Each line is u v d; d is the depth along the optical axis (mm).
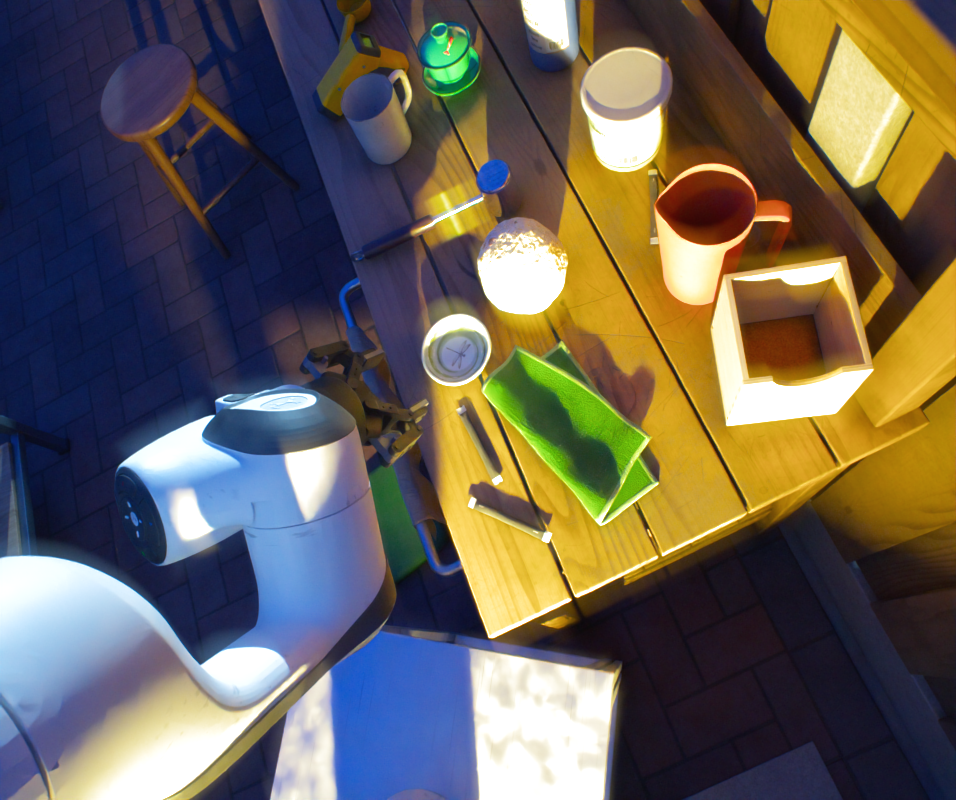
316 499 427
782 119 730
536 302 798
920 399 674
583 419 797
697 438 768
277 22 1156
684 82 903
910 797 1257
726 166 707
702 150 878
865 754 1294
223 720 321
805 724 1333
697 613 1444
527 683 759
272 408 445
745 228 736
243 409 439
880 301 678
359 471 455
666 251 754
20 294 2253
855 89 619
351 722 793
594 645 1477
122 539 1858
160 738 270
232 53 2354
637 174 891
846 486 1073
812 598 1399
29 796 208
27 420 2074
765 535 1458
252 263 2039
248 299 2001
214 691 316
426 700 780
